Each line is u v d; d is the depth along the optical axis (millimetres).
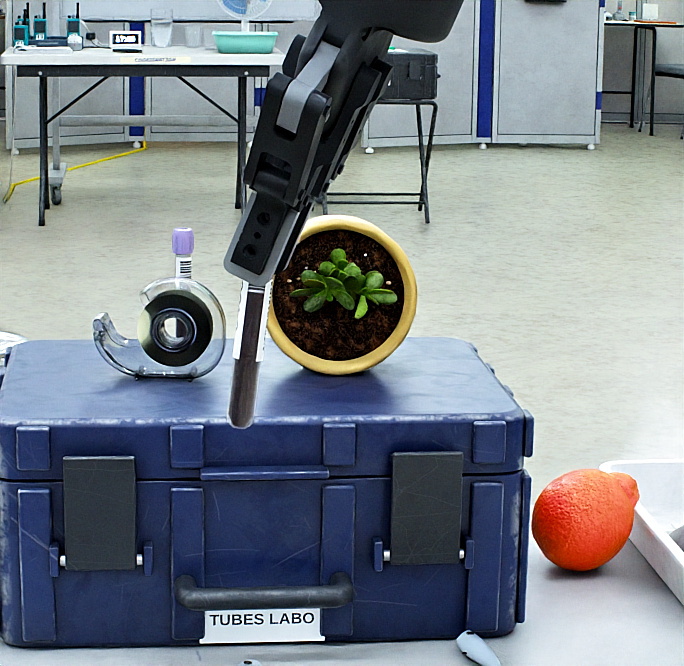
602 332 5878
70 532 1245
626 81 12462
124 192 8824
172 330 5786
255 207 777
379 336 1391
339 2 733
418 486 1268
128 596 1278
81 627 1278
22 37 7769
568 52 10884
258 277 791
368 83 757
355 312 1387
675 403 4990
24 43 7776
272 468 1262
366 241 1378
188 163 9968
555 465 4383
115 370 1389
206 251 7226
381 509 1286
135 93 10604
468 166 10063
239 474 1252
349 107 760
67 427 1246
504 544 1304
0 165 9790
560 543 1434
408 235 7701
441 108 10753
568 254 7321
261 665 1264
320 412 1279
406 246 7428
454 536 1279
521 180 9530
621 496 1443
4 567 1268
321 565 1286
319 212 8289
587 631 1337
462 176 9636
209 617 1287
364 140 10536
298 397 1319
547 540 1441
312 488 1277
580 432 4680
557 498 1439
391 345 1384
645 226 8089
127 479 1242
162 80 10615
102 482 1240
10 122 10213
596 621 1357
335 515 1278
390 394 1333
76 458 1235
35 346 1463
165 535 1271
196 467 1258
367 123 10523
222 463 1265
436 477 1268
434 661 1277
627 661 1280
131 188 8965
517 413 1292
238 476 1252
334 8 734
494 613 1308
